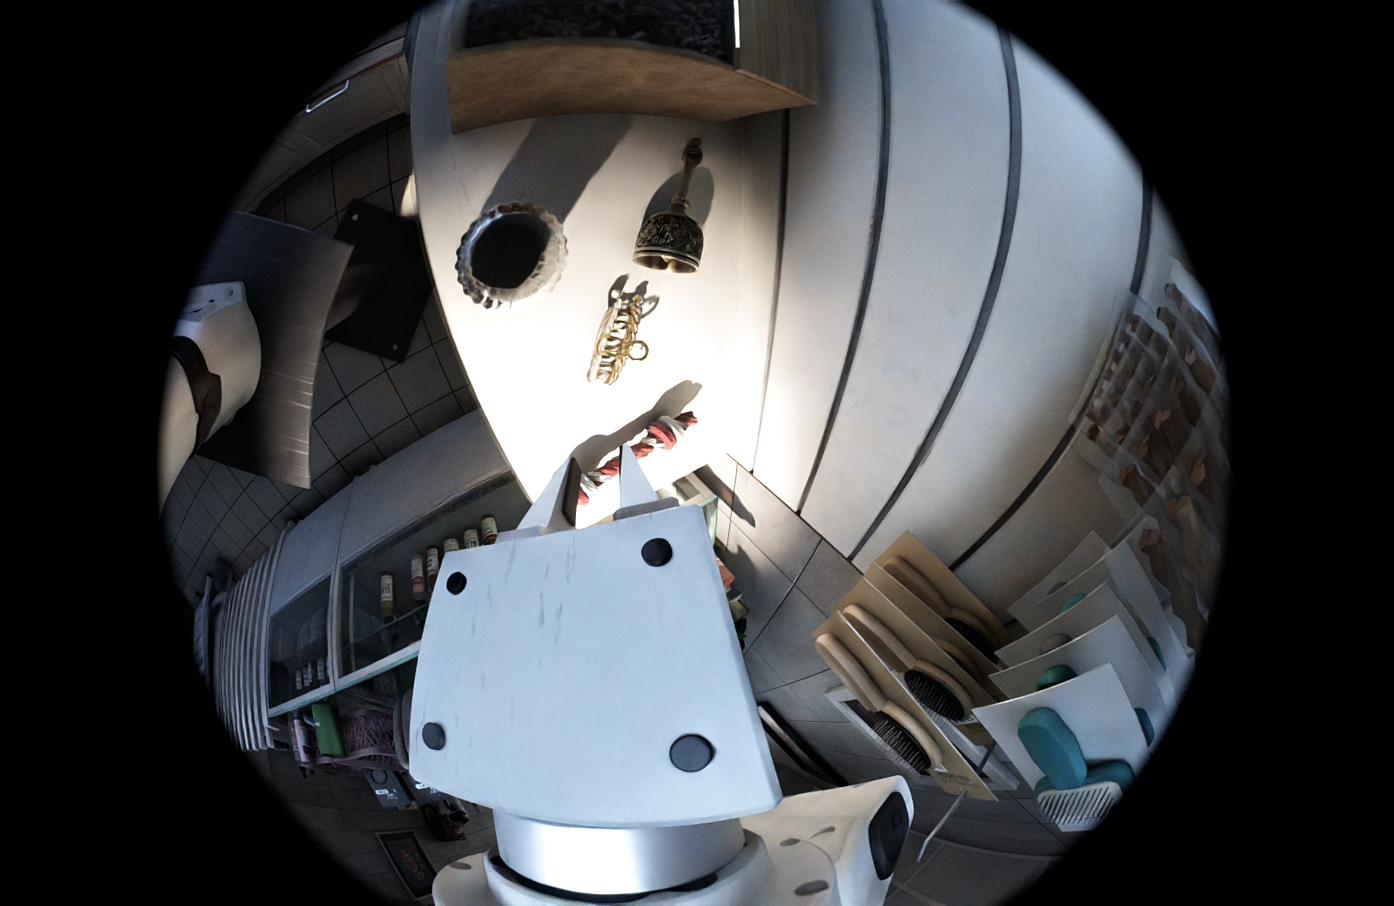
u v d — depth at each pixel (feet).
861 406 0.872
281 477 0.491
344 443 2.113
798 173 0.593
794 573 1.779
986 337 0.455
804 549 1.589
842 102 0.334
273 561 1.117
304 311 0.358
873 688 0.608
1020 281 0.316
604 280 0.760
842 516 1.147
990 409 0.517
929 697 0.588
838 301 0.760
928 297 0.535
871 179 0.457
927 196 0.380
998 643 0.556
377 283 1.393
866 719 1.641
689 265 0.785
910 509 0.852
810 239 0.712
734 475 1.887
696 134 0.556
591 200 0.578
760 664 3.318
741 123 0.571
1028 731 0.168
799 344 0.965
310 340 0.435
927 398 0.667
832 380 0.923
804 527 1.511
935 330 0.563
